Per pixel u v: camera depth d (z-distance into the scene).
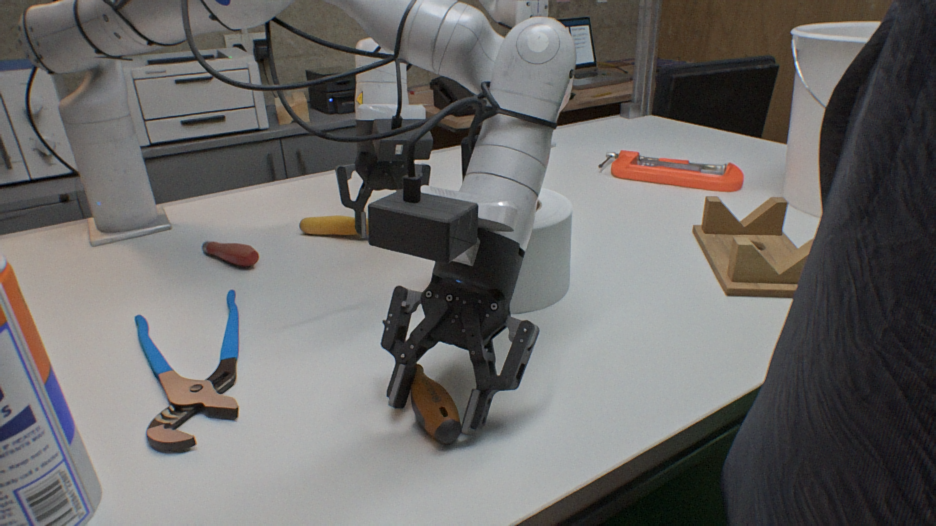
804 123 0.890
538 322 0.665
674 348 0.610
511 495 0.446
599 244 0.847
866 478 0.254
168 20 0.648
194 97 1.661
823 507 0.279
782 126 2.532
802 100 0.887
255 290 0.757
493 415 0.528
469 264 0.492
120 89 0.873
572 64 0.517
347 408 0.543
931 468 0.226
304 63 2.190
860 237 0.246
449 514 0.432
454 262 0.499
